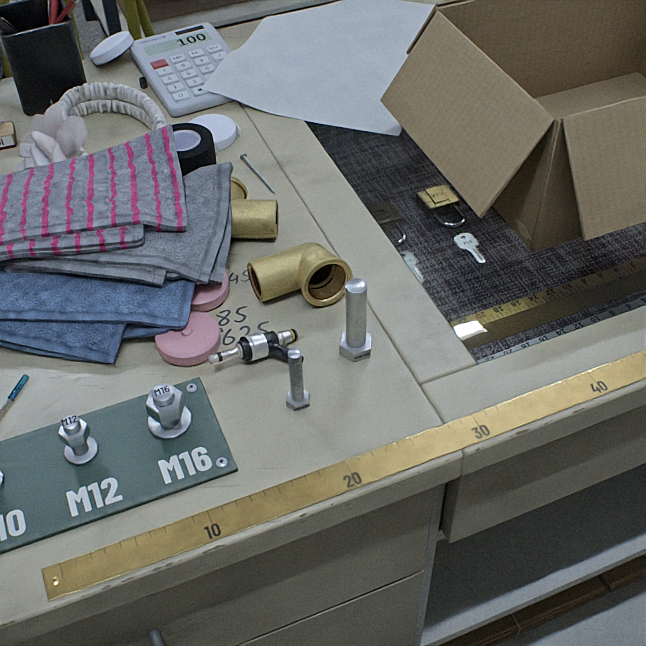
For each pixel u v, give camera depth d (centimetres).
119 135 87.7
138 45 96.3
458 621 100.8
